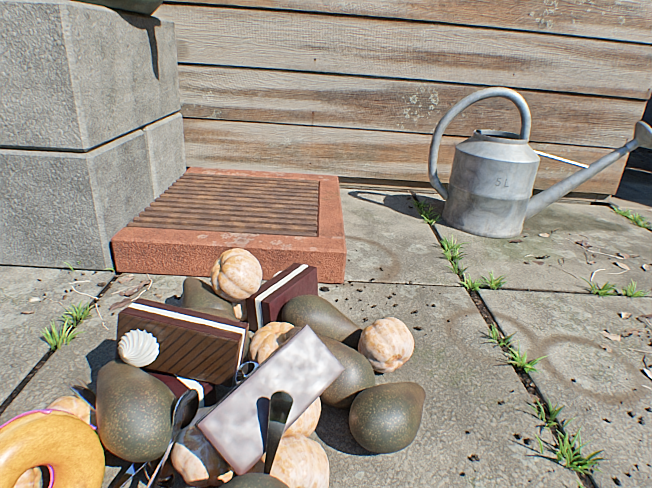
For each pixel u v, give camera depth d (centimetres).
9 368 46.9
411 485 37.8
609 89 108.8
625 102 110.7
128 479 34.0
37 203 62.3
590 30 102.5
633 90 108.9
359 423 37.8
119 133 68.3
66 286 63.2
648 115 236.7
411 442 38.7
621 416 46.9
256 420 32.4
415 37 103.1
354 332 53.2
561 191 93.7
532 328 61.8
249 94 108.2
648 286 76.6
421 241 88.6
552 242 92.9
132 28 70.4
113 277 67.7
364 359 45.1
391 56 104.7
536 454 41.6
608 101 110.6
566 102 110.5
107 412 32.2
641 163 185.9
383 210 104.3
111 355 50.3
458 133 113.3
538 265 81.5
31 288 62.0
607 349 57.9
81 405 36.1
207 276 68.4
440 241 85.4
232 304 55.5
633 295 72.1
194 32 101.6
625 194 135.0
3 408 42.5
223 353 39.2
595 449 42.5
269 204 83.5
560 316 65.3
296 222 76.2
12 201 62.0
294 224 76.3
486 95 87.8
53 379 46.1
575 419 46.1
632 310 68.4
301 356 35.4
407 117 111.4
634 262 86.1
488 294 70.0
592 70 106.8
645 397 49.9
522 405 47.7
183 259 66.8
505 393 49.3
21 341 51.2
